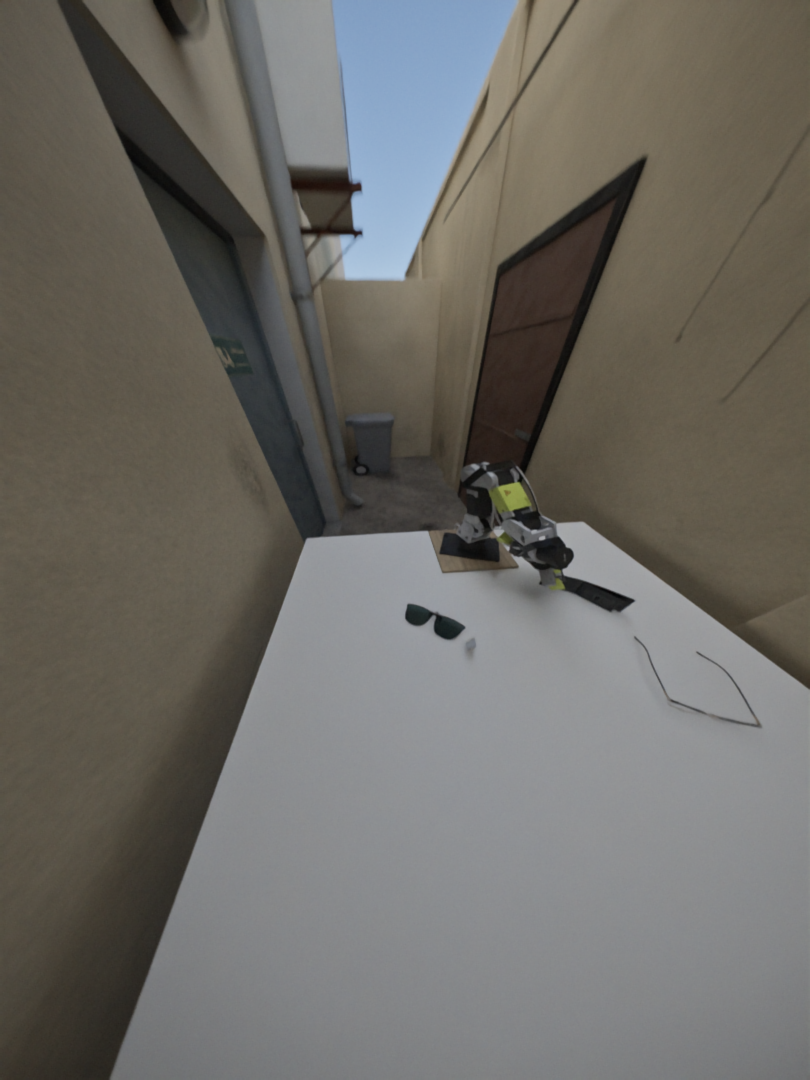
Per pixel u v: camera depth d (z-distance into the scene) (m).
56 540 0.294
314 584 0.724
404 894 0.299
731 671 0.507
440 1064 0.226
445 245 2.403
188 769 0.439
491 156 1.408
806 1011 0.243
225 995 0.252
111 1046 0.296
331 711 0.458
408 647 0.559
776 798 0.360
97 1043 0.284
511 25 1.145
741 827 0.338
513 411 1.522
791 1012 0.242
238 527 0.666
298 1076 0.223
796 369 0.511
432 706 0.463
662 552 0.794
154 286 0.473
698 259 0.640
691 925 0.280
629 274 0.806
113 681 0.338
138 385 0.419
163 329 0.484
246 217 0.970
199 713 0.475
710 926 0.280
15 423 0.270
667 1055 0.228
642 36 0.708
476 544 0.776
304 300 1.427
